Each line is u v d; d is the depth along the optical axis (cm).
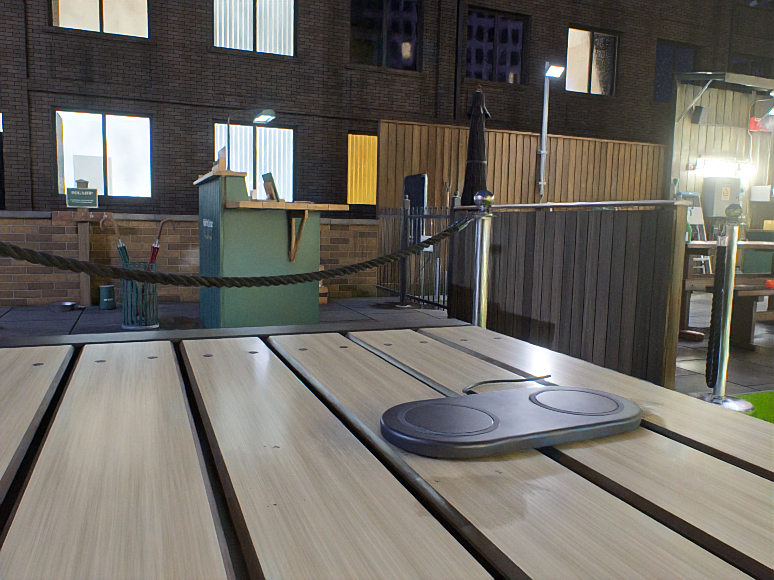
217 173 337.5
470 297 499.4
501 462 30.9
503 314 454.4
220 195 341.9
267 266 355.9
